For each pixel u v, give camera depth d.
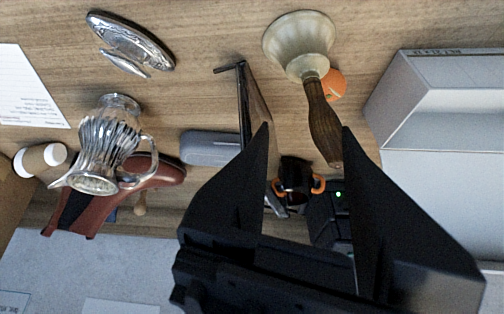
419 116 0.368
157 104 0.427
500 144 0.328
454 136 0.342
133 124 0.382
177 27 0.313
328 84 0.308
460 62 0.280
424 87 0.266
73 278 0.723
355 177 0.113
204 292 0.087
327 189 0.535
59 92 0.429
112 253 0.752
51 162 0.520
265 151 0.151
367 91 0.359
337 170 0.527
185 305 0.087
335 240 0.475
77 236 0.800
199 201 0.109
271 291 0.075
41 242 0.804
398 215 0.088
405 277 0.076
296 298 0.072
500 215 0.306
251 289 0.079
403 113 0.297
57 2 0.304
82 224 0.474
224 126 0.454
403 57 0.297
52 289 0.713
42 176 0.710
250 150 0.136
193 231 0.098
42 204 0.871
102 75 0.389
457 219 0.310
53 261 0.761
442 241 0.078
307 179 0.478
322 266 0.079
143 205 0.629
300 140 0.462
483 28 0.276
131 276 0.705
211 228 0.096
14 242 0.817
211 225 0.097
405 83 0.294
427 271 0.073
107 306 0.666
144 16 0.306
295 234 0.697
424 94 0.266
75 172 0.326
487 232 0.303
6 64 0.388
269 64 0.341
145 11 0.301
